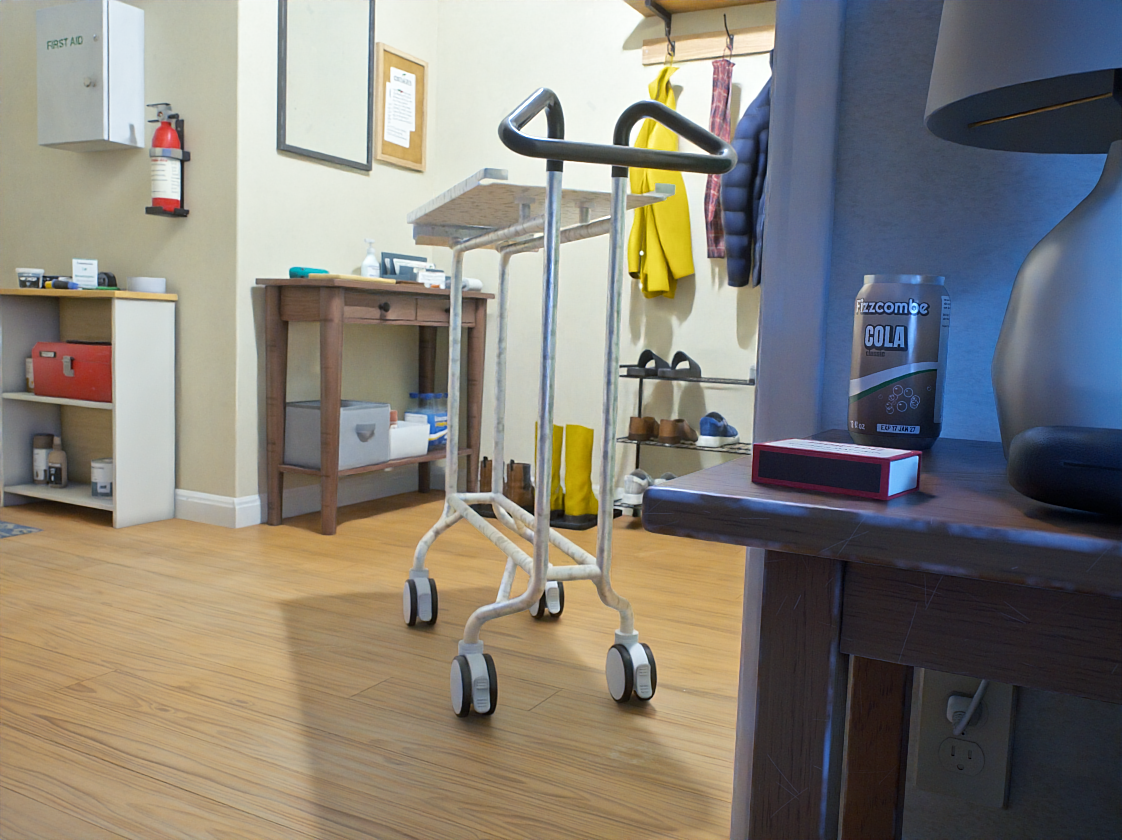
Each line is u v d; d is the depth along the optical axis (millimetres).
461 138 3855
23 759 1471
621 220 1609
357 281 3044
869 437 694
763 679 512
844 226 846
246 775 1446
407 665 1935
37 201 3516
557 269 1586
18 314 3324
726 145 1503
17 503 3373
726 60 3233
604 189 3575
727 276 3375
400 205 3758
